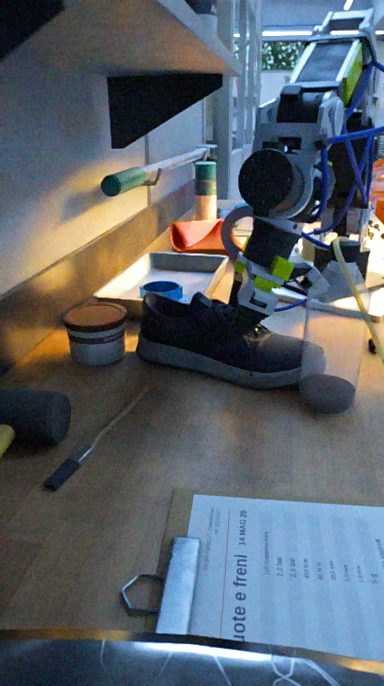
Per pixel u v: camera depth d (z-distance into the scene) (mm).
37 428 472
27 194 716
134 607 328
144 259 1044
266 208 491
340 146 768
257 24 4521
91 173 946
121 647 83
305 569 357
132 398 574
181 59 687
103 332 642
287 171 475
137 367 661
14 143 669
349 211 823
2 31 281
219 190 3090
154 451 493
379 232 1441
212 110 2962
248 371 602
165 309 694
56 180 804
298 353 595
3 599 337
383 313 804
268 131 527
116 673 79
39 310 725
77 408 568
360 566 358
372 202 4836
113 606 333
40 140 740
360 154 758
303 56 610
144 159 1288
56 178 803
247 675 78
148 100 944
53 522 405
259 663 80
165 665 80
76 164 875
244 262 587
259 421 541
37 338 725
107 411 562
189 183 1769
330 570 355
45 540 387
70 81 822
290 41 10597
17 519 408
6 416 475
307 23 10272
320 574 352
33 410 473
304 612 324
